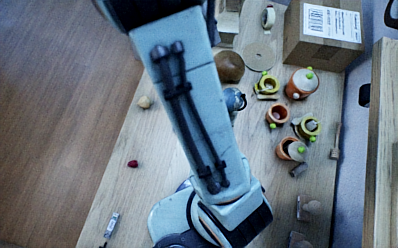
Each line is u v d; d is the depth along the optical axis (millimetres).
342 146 698
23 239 1336
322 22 677
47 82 1616
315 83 655
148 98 667
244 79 735
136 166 627
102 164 1481
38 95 1585
